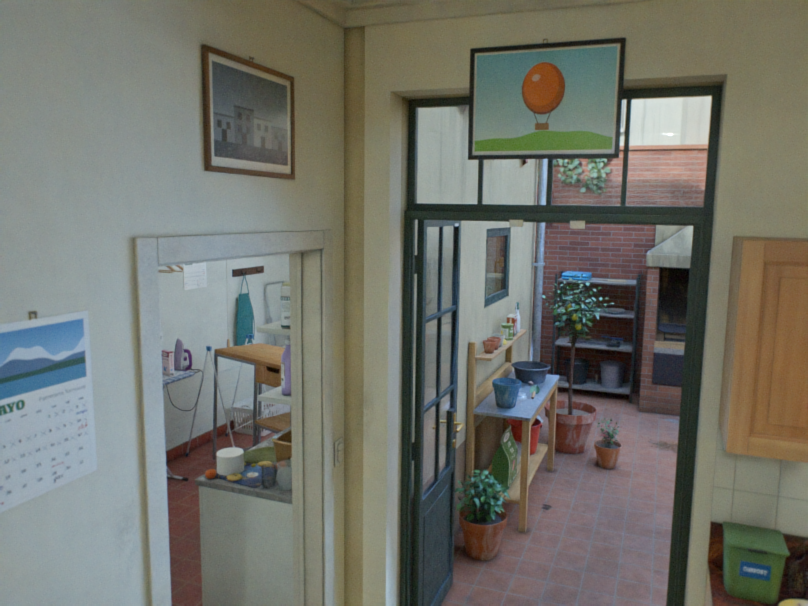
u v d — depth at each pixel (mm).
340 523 3012
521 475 4455
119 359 1717
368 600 3052
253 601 3127
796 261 1974
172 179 1859
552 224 8189
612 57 2388
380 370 2885
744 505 2412
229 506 3109
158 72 1783
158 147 1801
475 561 4114
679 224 2555
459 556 4171
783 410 2036
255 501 3051
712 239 2459
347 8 2669
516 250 5745
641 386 7266
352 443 2980
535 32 2481
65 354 1556
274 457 3450
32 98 1439
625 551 4269
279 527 3020
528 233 6197
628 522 4672
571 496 5086
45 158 1478
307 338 2752
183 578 3868
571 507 4895
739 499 2416
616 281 7657
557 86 2468
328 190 2713
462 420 4464
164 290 5489
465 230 4254
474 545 4100
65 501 1585
